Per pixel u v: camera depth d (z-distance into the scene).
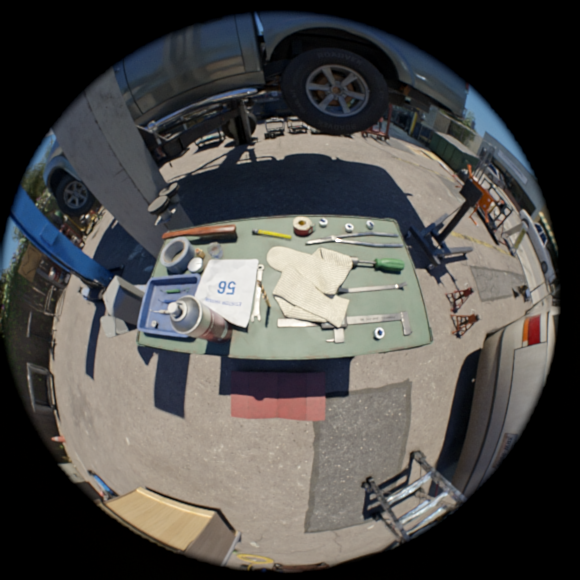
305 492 0.598
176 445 0.781
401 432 0.712
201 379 1.005
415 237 1.208
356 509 0.420
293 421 0.864
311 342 0.360
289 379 0.916
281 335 0.372
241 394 0.864
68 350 1.111
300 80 0.458
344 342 0.352
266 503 0.555
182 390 0.973
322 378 0.869
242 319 0.383
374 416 0.810
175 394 0.960
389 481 0.516
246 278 0.434
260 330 0.380
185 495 0.531
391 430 0.738
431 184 1.791
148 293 0.423
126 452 0.654
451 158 2.085
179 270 0.445
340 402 0.885
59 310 1.474
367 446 0.720
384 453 0.664
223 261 0.462
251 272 0.437
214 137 2.665
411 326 0.346
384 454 0.660
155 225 0.738
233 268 0.450
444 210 1.512
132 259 1.542
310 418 0.780
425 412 0.731
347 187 1.669
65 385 0.853
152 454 0.708
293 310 0.377
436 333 0.960
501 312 0.836
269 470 0.711
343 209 1.511
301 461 0.732
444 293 1.075
